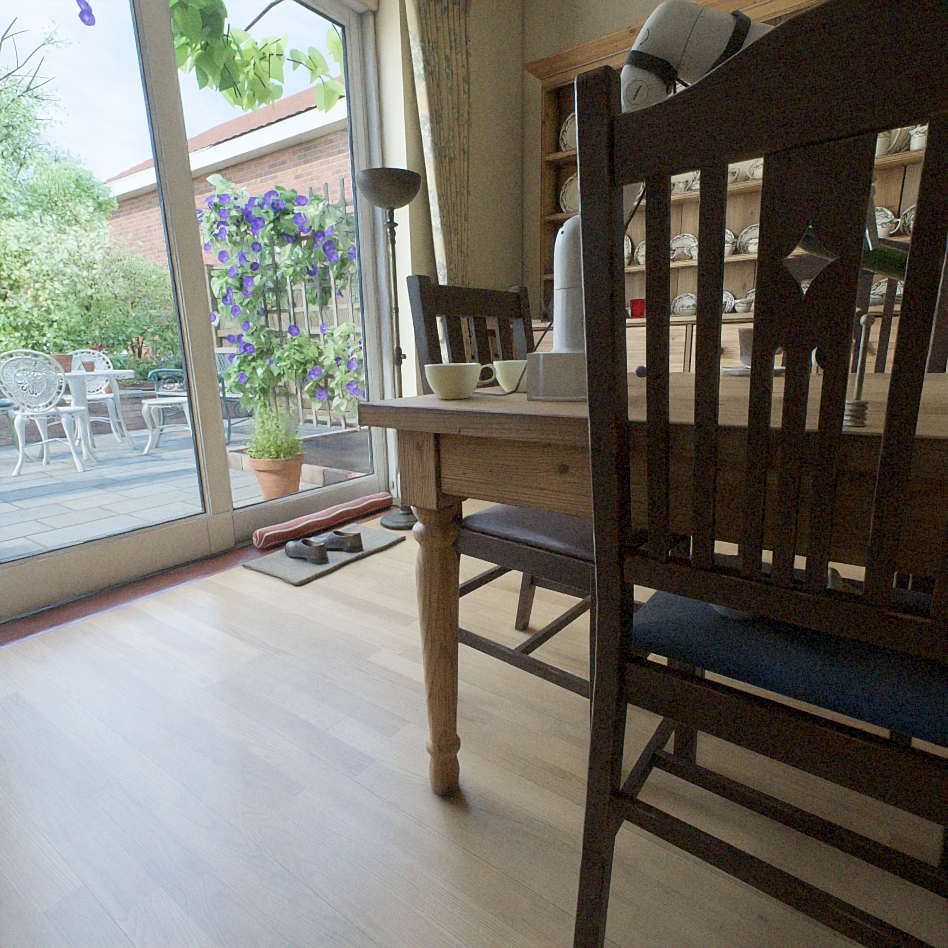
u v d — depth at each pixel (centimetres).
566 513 81.9
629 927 86.6
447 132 285.5
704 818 105.6
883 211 264.2
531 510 131.7
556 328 93.0
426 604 101.8
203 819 107.7
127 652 167.3
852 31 43.5
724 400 87.0
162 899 92.8
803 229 49.3
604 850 77.8
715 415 58.8
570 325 90.8
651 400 62.3
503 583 208.6
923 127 240.6
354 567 226.7
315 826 105.3
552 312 342.9
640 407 80.3
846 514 61.8
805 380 52.9
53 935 88.2
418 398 101.1
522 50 352.1
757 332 54.0
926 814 57.7
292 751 124.6
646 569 69.1
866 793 60.5
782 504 57.7
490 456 87.8
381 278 303.8
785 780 114.4
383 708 138.3
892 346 237.0
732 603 63.9
